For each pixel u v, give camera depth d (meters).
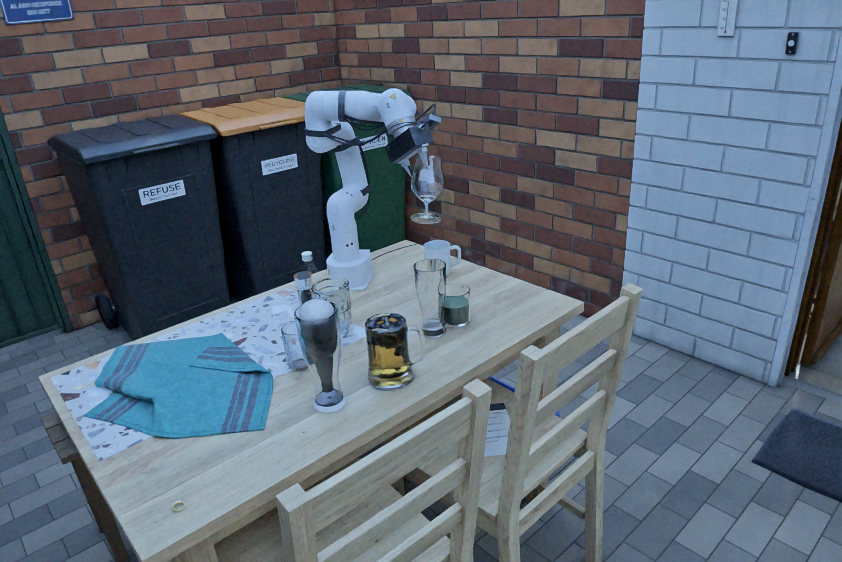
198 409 1.271
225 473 1.094
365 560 1.223
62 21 2.771
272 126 2.844
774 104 2.067
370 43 3.572
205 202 2.797
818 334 2.434
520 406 1.127
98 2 2.850
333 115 1.590
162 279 2.776
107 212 2.517
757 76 2.078
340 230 1.730
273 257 3.156
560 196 2.899
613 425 2.253
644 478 1.993
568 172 2.819
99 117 3.005
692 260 2.493
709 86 2.219
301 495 0.789
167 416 1.229
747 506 1.850
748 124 2.154
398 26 3.347
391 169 3.512
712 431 2.184
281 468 1.099
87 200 2.629
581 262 2.933
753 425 2.198
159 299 2.798
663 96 2.358
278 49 3.551
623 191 2.633
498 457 1.483
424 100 3.395
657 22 2.278
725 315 2.461
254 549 1.263
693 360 2.616
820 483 1.905
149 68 3.096
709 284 2.471
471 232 3.452
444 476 1.025
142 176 2.560
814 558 1.657
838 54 1.874
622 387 2.468
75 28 2.816
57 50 2.792
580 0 2.486
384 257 2.005
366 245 3.571
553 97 2.744
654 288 2.674
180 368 1.427
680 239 2.505
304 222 3.218
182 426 1.220
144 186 2.577
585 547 1.653
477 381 1.004
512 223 3.192
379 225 3.593
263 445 1.161
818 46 1.909
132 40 3.002
